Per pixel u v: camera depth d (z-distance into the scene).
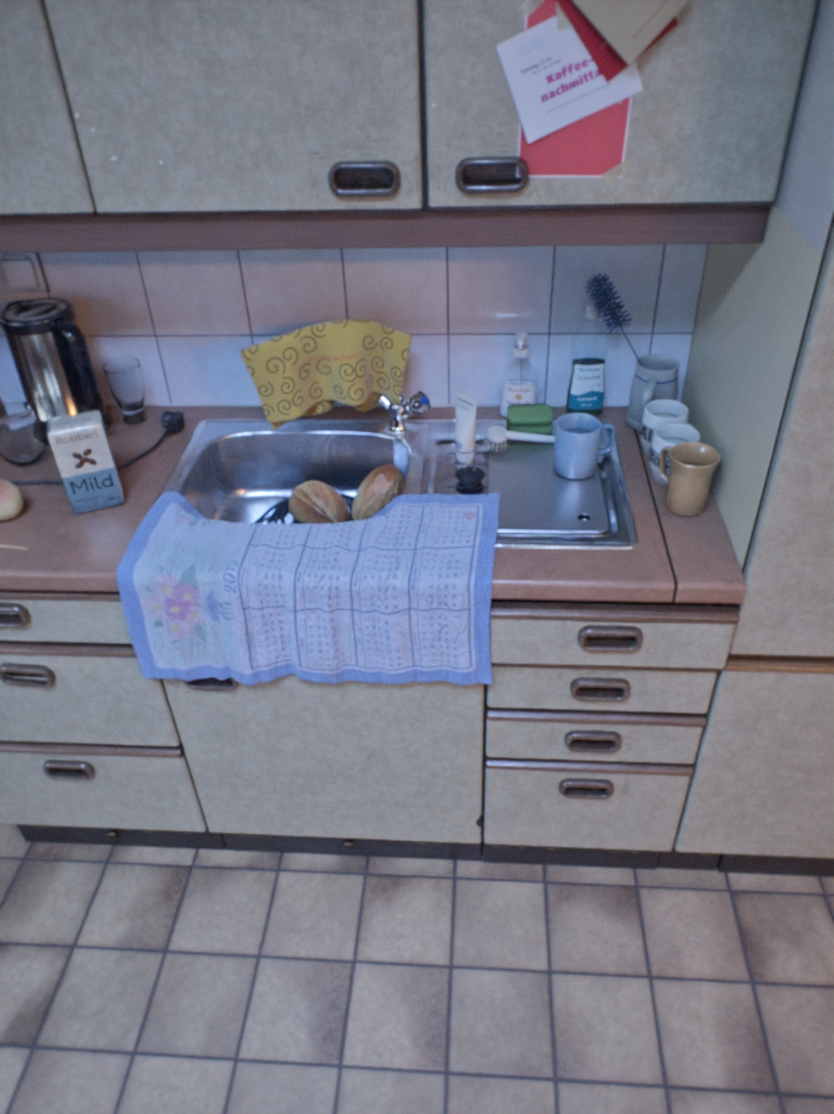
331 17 1.104
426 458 1.642
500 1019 1.679
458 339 1.721
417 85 1.146
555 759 1.639
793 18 1.069
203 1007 1.718
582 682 1.475
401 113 1.167
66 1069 1.634
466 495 1.535
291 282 1.674
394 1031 1.668
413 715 1.575
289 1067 1.623
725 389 1.449
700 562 1.361
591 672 1.475
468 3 1.084
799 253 1.116
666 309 1.653
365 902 1.886
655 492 1.525
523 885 1.906
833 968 1.735
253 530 1.455
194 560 1.405
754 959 1.756
